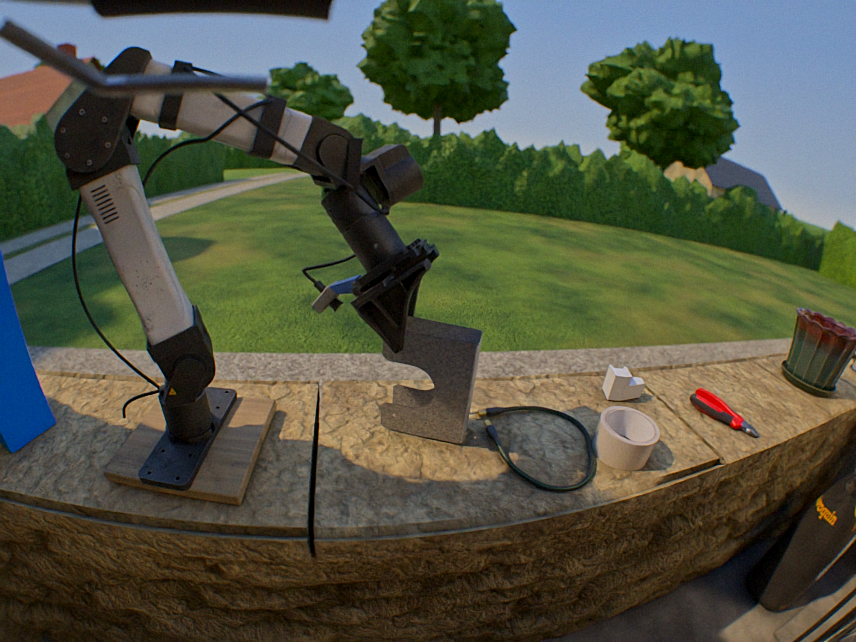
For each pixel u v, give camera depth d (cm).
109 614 39.9
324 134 36.5
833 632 38.1
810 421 56.1
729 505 57.2
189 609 41.6
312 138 36.0
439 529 38.3
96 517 30.4
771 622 60.7
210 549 32.6
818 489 87.1
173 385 35.9
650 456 49.3
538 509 40.8
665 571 62.0
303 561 35.4
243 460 40.7
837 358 60.3
